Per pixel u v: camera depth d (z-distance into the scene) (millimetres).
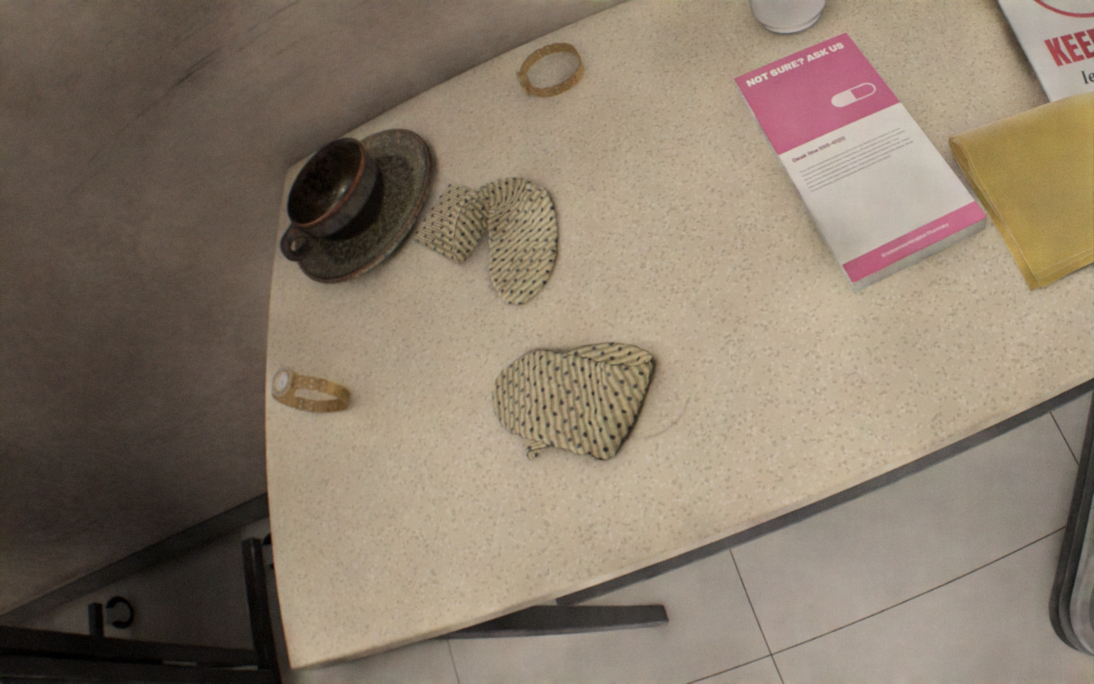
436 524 360
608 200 469
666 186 472
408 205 468
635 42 547
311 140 511
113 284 457
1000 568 1017
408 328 425
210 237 512
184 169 436
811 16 524
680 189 470
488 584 344
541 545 356
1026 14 505
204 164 448
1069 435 1114
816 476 375
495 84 536
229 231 524
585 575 349
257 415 783
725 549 765
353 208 422
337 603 331
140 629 868
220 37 373
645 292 433
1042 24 503
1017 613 983
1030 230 436
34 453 513
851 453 381
